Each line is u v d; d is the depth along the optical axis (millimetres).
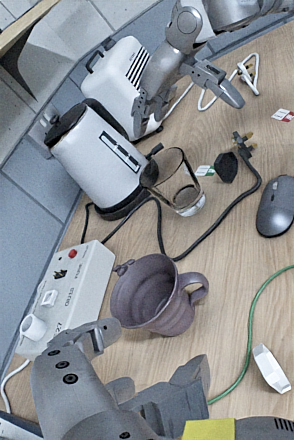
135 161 705
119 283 466
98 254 621
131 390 287
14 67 839
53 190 892
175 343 447
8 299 717
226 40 943
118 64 772
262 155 570
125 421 134
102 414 141
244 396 345
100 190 699
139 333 499
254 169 539
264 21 872
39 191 855
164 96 521
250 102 697
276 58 744
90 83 796
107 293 606
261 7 362
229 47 961
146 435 123
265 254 444
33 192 839
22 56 907
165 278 465
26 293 756
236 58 877
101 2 933
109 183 689
